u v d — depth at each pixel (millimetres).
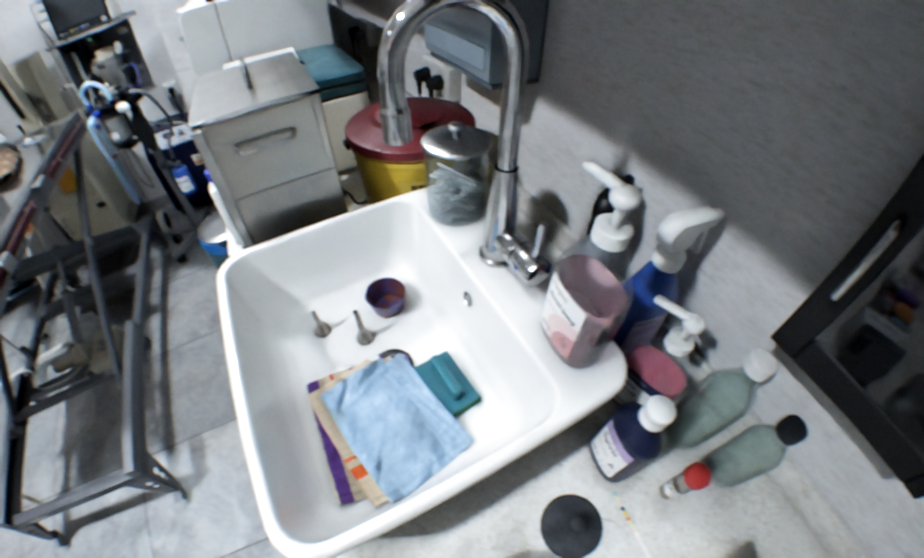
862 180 257
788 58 272
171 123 1434
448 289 553
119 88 1137
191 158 1958
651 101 436
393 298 607
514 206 428
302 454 413
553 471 465
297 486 364
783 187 332
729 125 359
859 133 244
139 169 2016
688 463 466
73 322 1218
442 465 433
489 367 496
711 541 398
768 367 340
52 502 822
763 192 355
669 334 406
